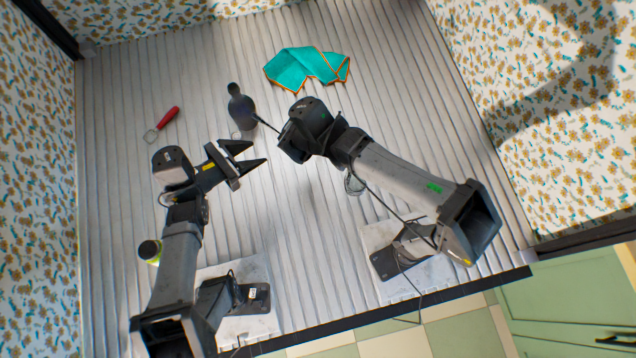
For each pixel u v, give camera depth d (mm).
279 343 871
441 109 1084
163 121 1055
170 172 652
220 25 1216
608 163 672
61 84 1059
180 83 1131
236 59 1168
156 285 540
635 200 633
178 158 661
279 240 954
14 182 786
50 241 854
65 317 838
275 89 1113
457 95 1100
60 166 963
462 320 1586
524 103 866
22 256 757
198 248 637
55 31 1035
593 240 715
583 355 1045
